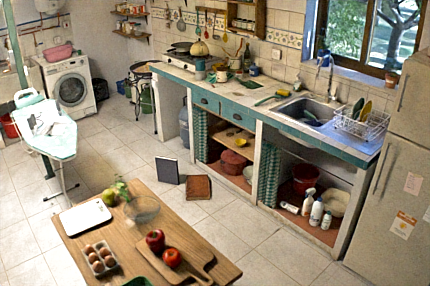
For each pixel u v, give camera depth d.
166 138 3.704
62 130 2.125
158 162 2.953
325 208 2.555
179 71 3.062
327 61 2.464
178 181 3.008
